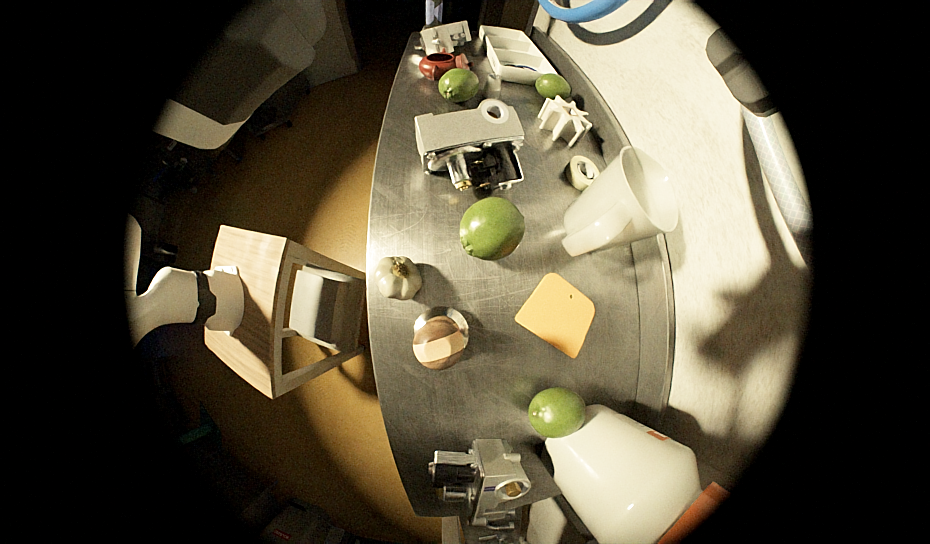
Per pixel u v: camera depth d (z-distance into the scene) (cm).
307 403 81.4
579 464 12.8
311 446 74.3
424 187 24.9
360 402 86.9
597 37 20.9
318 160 107.9
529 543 48.6
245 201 96.5
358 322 82.5
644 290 24.1
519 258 24.5
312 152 108.6
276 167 104.0
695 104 10.6
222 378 68.3
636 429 12.6
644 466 7.4
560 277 24.4
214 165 96.0
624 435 12.5
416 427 19.8
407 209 24.2
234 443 53.8
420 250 23.5
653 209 21.7
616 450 11.2
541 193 26.4
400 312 22.1
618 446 11.5
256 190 99.2
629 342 24.1
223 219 91.0
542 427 16.4
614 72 22.9
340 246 100.3
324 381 86.2
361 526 58.9
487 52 32.0
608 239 26.5
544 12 30.9
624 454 10.1
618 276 25.6
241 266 31.0
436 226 24.2
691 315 18.7
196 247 80.9
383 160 25.1
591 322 24.0
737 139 6.7
